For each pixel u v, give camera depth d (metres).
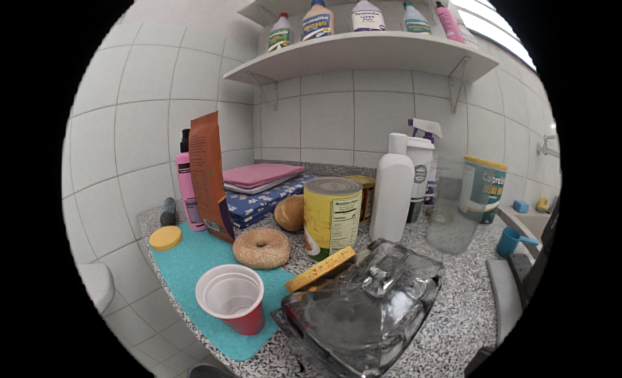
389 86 0.417
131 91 0.183
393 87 0.412
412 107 0.402
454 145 0.362
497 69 0.162
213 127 0.172
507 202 0.259
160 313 0.242
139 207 0.273
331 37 0.277
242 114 0.622
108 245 0.139
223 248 0.216
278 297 0.142
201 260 0.179
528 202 0.172
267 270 0.183
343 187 0.205
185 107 0.384
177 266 0.152
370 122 0.477
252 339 0.086
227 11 0.350
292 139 0.616
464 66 0.191
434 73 0.328
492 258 0.118
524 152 0.175
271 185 0.405
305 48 0.325
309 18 0.332
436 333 0.066
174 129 0.367
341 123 0.520
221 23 0.364
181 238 0.214
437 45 0.186
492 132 0.267
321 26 0.330
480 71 0.177
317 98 0.534
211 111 0.484
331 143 0.552
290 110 0.591
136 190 0.264
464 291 0.098
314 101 0.542
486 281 0.088
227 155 0.590
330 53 0.350
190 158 0.192
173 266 0.149
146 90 0.233
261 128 0.672
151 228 0.222
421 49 0.231
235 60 0.507
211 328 0.084
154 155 0.316
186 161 0.216
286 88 0.576
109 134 0.151
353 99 0.481
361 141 0.505
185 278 0.137
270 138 0.662
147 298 0.219
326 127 0.546
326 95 0.517
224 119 0.545
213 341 0.070
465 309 0.073
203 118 0.183
